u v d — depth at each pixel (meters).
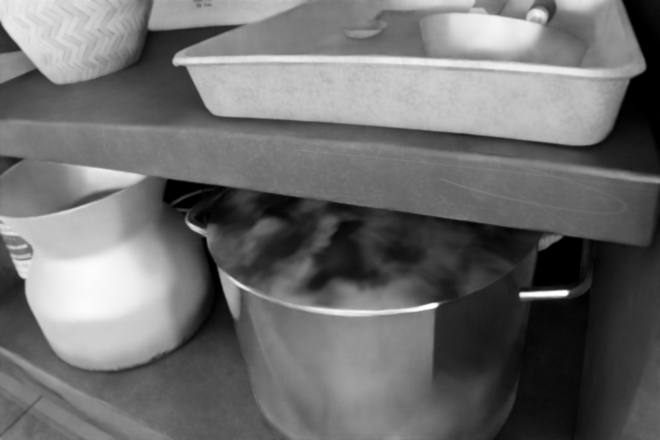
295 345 0.364
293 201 0.430
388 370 0.355
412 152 0.268
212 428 0.505
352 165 0.287
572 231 0.249
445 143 0.267
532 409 0.484
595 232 0.243
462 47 0.260
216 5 0.674
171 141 0.339
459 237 0.371
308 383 0.381
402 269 0.350
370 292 0.338
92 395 0.551
